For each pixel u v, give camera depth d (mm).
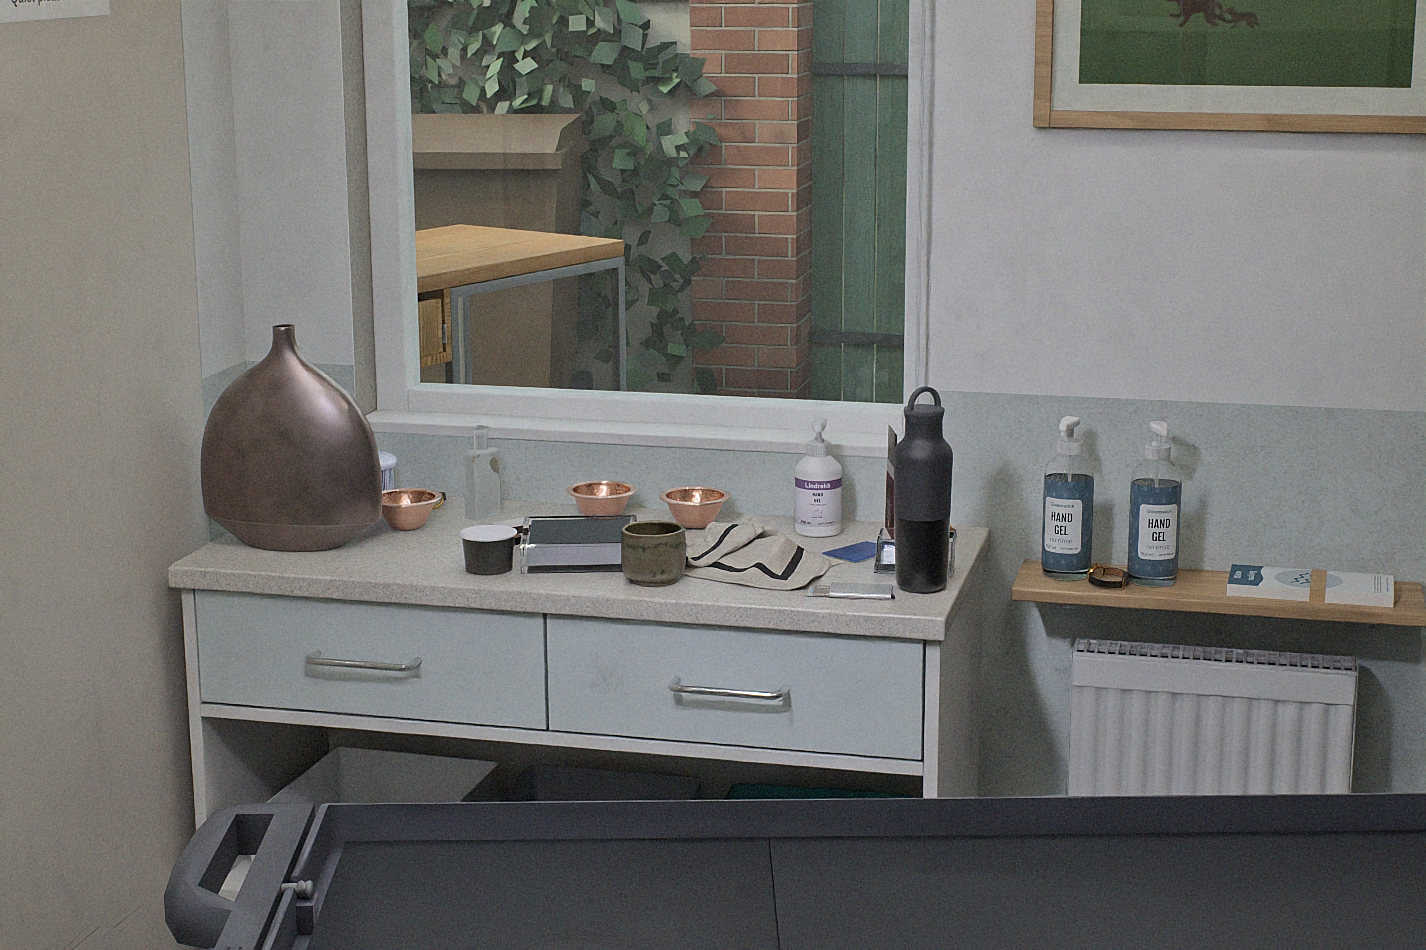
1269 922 1643
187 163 3047
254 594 2990
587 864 1750
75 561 2812
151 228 2958
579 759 3387
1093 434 3106
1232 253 3007
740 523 3194
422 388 3426
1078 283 3064
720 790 3344
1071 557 3042
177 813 3116
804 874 1730
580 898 1689
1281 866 1741
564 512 3258
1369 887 1702
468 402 3399
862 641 2805
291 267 3331
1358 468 3031
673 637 2863
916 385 3171
